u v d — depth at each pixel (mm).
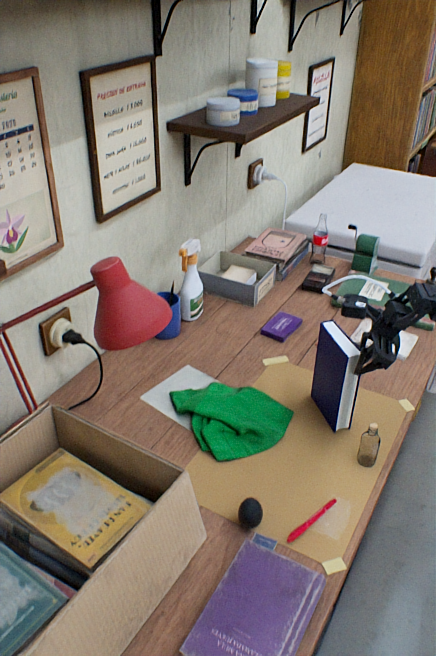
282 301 1724
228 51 1614
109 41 1192
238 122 1438
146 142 1388
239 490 1130
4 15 957
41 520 847
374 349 1092
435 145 2566
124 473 951
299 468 1179
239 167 1883
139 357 1486
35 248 1167
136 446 903
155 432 1261
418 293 1043
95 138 1218
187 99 1506
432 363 1480
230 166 1826
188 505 861
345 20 2331
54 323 1277
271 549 983
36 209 1138
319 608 931
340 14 2265
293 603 900
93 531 833
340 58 2406
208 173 1716
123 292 932
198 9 1431
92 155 1230
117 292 930
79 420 947
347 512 1089
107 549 809
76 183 1232
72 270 1304
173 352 1505
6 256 1105
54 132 1134
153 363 1466
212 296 1743
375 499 1117
